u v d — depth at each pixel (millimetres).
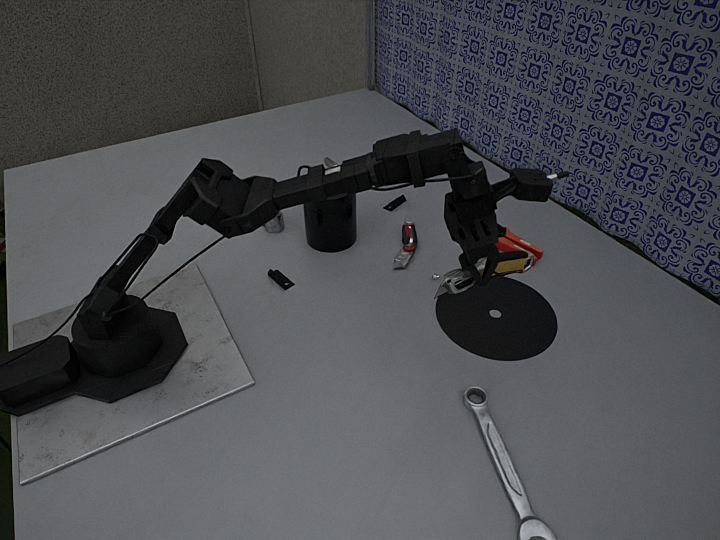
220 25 2871
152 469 717
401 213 1210
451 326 921
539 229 1153
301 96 2671
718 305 956
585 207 1192
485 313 945
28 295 1003
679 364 849
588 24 1016
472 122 1443
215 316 939
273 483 700
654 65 929
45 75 2577
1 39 2401
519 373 840
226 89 3102
